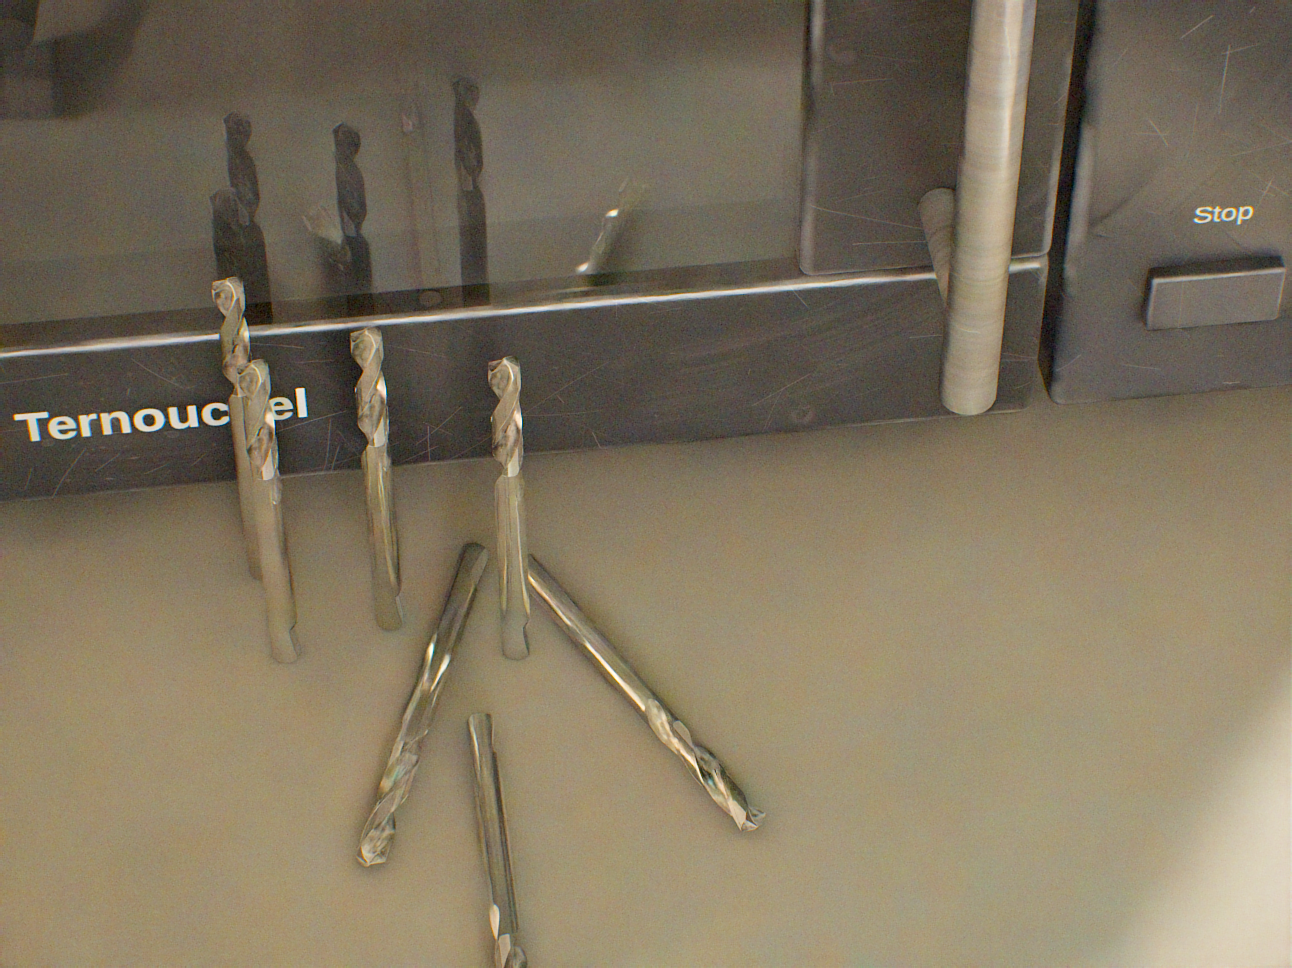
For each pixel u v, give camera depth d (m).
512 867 0.696
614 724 0.729
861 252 0.728
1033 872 0.702
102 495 0.775
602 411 0.754
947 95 0.699
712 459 0.782
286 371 0.733
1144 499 0.773
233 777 0.719
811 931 0.692
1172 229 0.735
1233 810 0.713
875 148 0.707
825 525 0.768
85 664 0.740
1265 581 0.756
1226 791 0.716
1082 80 0.706
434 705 0.726
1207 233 0.737
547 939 0.690
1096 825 0.710
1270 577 0.757
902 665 0.740
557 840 0.707
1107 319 0.752
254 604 0.752
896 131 0.704
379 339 0.684
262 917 0.694
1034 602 0.752
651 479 0.778
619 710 0.731
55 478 0.748
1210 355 0.765
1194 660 0.741
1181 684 0.736
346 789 0.717
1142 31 0.693
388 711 0.731
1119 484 0.777
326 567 0.759
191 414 0.738
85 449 0.742
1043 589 0.755
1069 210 0.731
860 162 0.709
